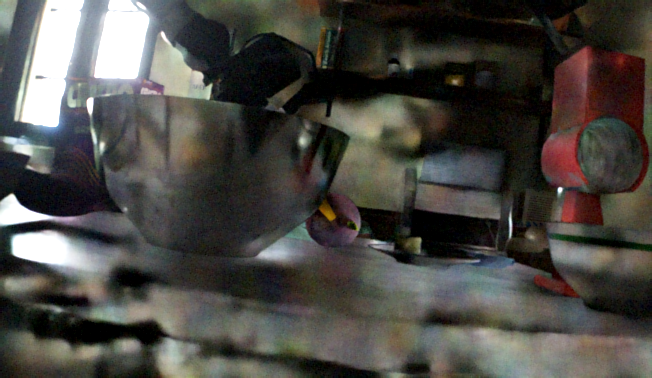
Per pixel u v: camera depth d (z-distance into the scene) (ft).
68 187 1.720
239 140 1.186
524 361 0.824
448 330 0.837
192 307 0.861
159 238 1.355
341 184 7.676
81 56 8.336
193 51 2.058
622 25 7.502
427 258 1.738
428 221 3.096
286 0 7.838
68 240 1.220
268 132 1.205
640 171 1.354
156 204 1.248
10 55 8.283
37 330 1.119
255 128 1.190
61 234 1.312
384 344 0.840
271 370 1.084
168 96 1.150
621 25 7.504
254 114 1.179
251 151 1.204
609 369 0.813
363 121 7.693
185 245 1.342
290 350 0.849
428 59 7.672
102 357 1.107
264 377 1.084
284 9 7.834
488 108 7.590
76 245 1.159
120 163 1.238
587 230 1.067
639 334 0.861
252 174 1.222
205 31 2.071
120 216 2.307
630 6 7.504
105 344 1.108
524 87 7.568
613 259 1.024
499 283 1.558
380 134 7.671
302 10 7.816
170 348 1.098
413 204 2.926
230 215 1.263
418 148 7.630
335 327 0.846
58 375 1.112
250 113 1.175
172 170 1.190
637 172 1.344
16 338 1.122
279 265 1.374
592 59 1.351
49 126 8.245
